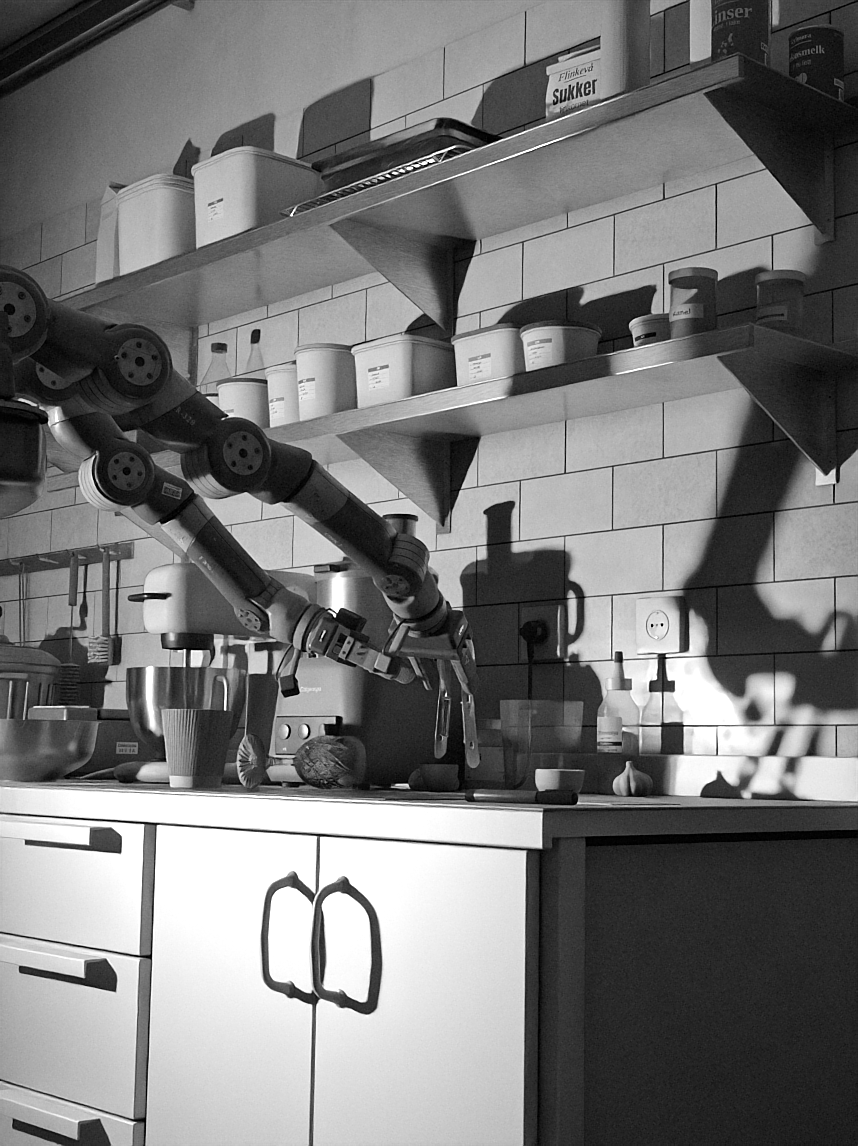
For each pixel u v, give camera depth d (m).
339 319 3.151
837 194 2.351
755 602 2.394
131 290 3.129
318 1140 1.943
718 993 1.922
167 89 3.677
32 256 4.045
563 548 2.678
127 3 3.533
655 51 2.625
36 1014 2.423
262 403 3.106
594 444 2.648
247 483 1.995
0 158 4.226
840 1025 2.076
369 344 2.685
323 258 3.004
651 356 2.204
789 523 2.363
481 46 2.923
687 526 2.497
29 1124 2.411
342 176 2.737
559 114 2.532
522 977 1.729
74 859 2.384
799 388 2.289
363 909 1.919
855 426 2.297
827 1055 2.053
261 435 2.010
